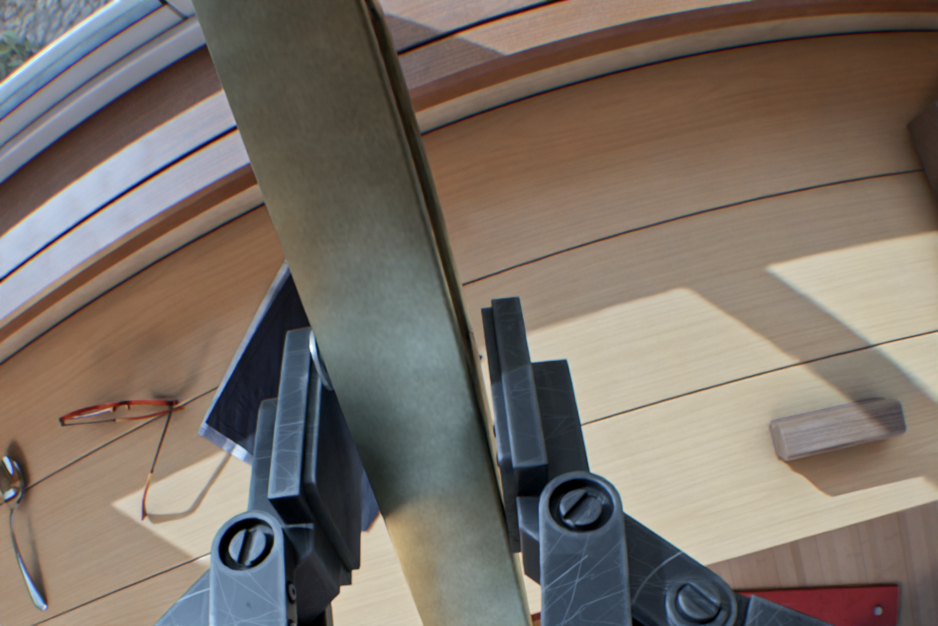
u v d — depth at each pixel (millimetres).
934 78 385
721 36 409
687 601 94
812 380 511
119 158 421
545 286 535
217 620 100
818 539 1281
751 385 525
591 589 93
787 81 428
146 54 365
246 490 642
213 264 580
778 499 548
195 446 639
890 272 465
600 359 545
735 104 448
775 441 517
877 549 1257
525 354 108
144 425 643
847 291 480
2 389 663
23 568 703
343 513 122
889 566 1261
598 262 520
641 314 526
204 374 615
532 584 616
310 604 118
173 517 666
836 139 437
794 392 518
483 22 350
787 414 525
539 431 101
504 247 531
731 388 529
